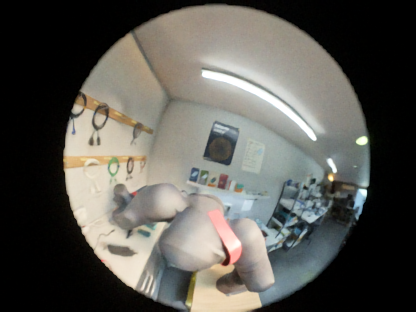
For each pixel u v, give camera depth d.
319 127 0.488
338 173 0.994
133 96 0.369
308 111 0.436
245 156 1.090
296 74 0.223
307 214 0.982
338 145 0.401
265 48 0.167
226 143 1.051
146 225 0.400
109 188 0.312
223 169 1.059
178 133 0.975
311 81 0.185
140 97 0.449
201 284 0.137
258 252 0.102
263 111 0.800
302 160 1.283
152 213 0.130
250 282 0.069
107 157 0.286
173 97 0.904
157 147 0.942
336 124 0.255
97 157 0.193
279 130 1.037
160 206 0.133
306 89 0.270
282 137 1.177
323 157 0.960
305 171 1.317
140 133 0.643
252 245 0.105
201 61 0.369
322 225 1.092
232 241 0.110
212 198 0.219
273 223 1.235
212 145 1.031
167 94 0.825
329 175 1.733
